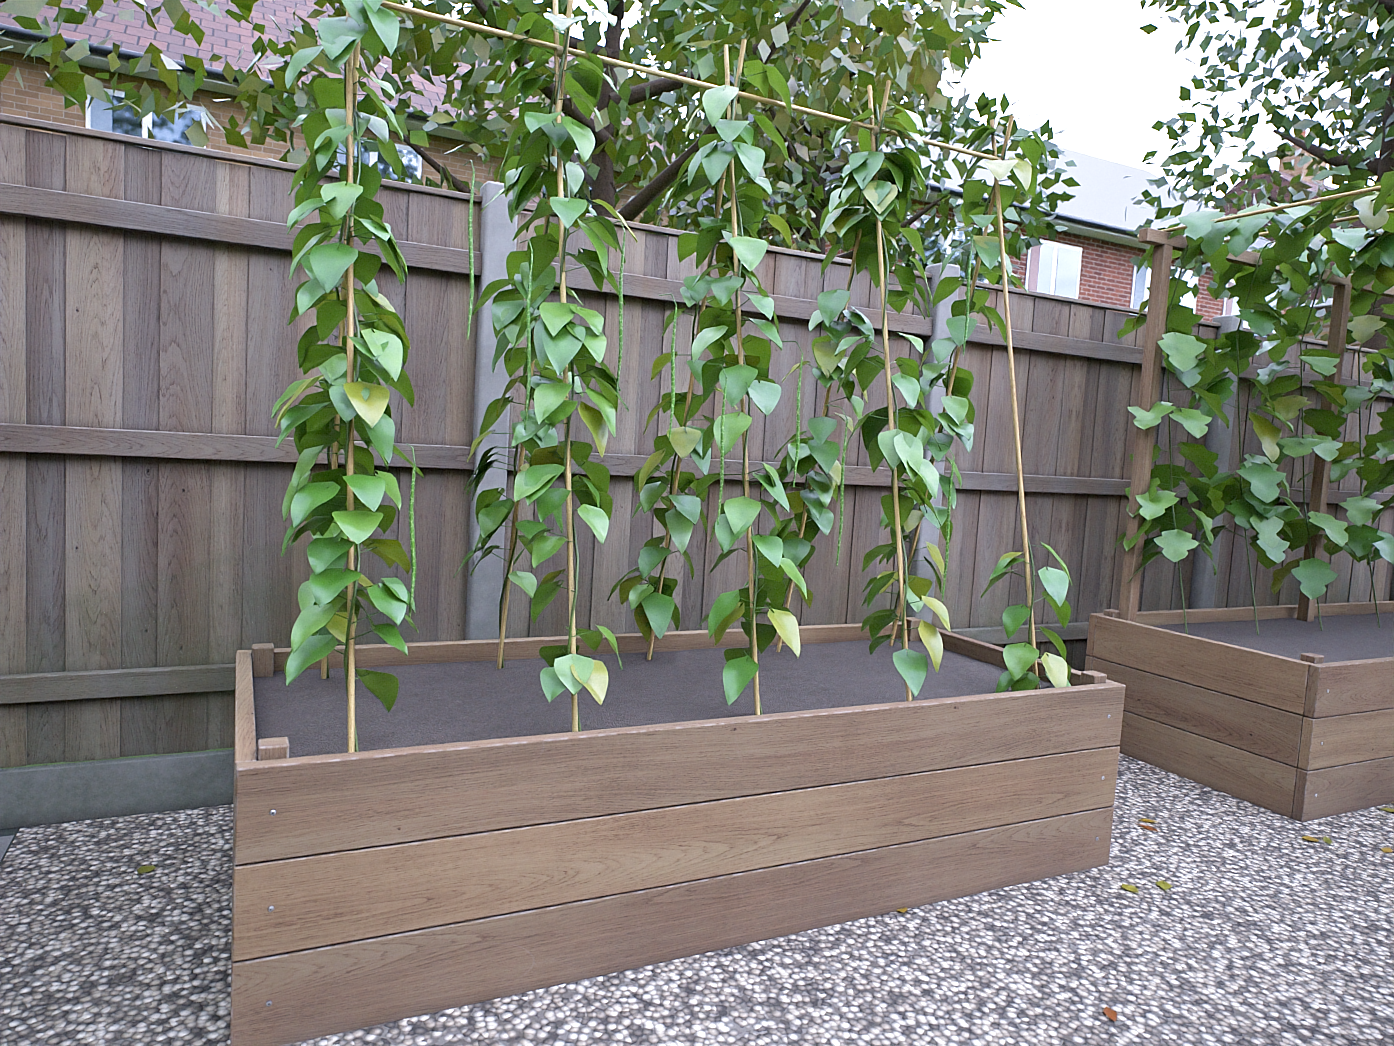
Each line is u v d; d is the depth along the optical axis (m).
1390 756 3.206
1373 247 3.444
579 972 1.891
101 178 2.388
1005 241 2.810
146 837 2.419
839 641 3.168
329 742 1.874
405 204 2.727
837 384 3.460
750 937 2.072
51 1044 1.614
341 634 2.224
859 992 1.910
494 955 1.805
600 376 2.096
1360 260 3.470
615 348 3.056
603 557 3.111
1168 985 2.003
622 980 1.904
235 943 1.592
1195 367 3.569
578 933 1.881
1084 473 4.093
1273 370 4.018
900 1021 1.820
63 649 2.458
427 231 2.757
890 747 2.198
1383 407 5.061
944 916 2.248
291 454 2.619
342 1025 1.688
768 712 2.271
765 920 2.086
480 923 1.786
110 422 2.450
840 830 2.155
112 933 1.967
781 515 3.407
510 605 2.990
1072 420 4.021
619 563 3.139
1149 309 3.612
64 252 2.373
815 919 2.149
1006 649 2.550
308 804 1.623
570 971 1.882
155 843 2.388
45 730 2.458
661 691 2.411
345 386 1.766
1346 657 3.421
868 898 2.214
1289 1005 1.954
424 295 2.771
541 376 2.394
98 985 1.786
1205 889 2.476
